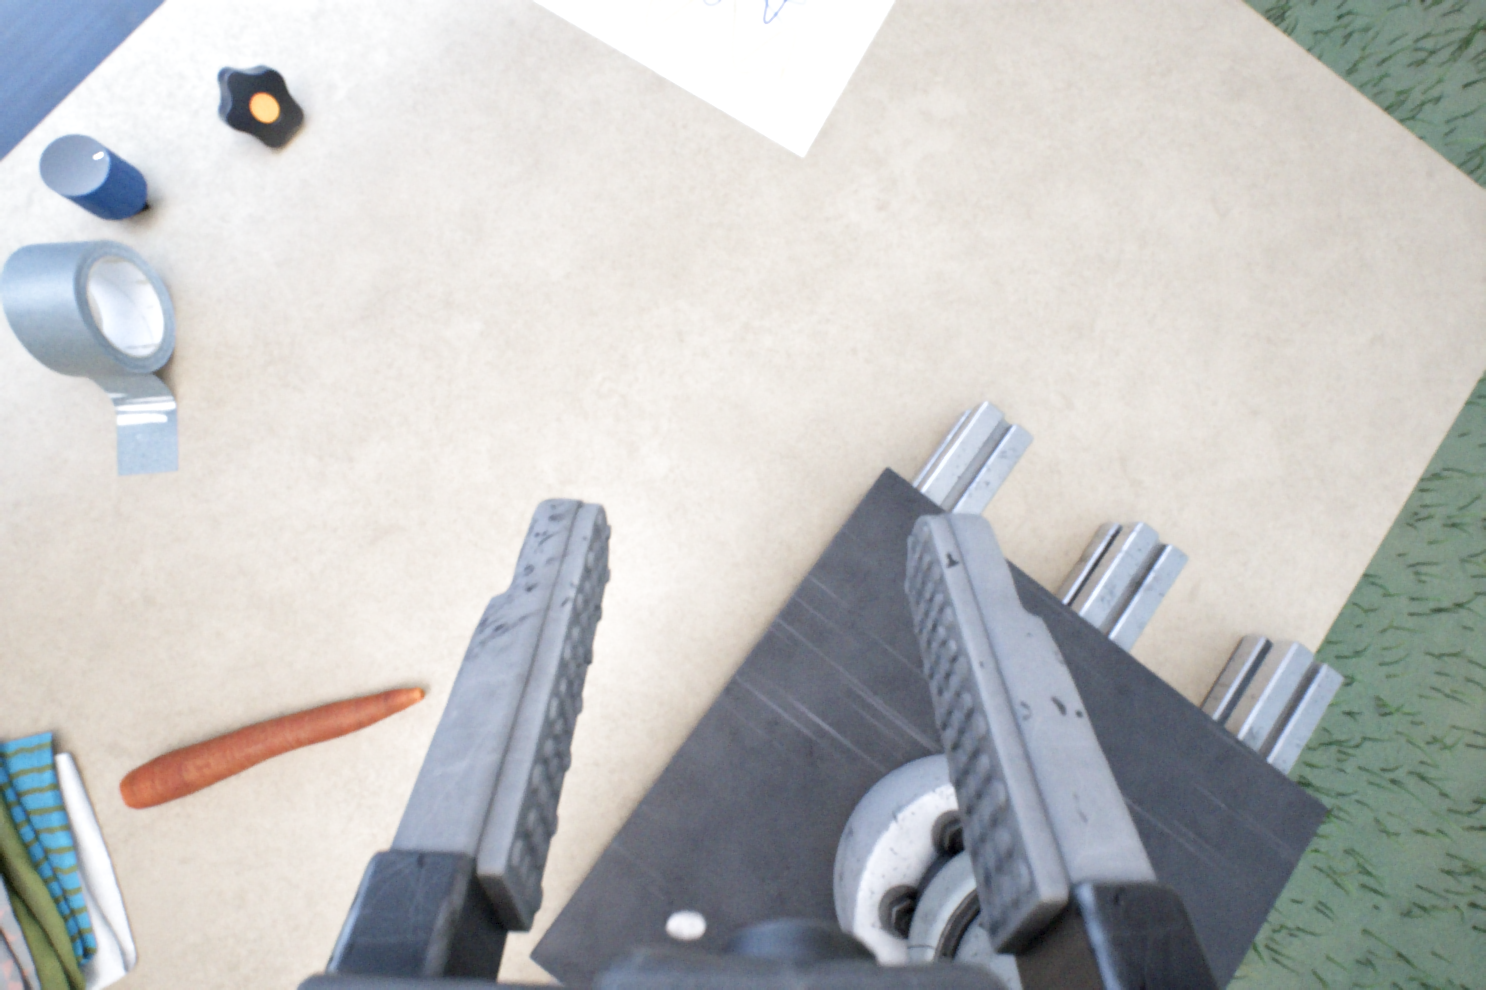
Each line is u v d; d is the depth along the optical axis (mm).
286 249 452
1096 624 428
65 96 488
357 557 436
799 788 397
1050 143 506
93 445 430
